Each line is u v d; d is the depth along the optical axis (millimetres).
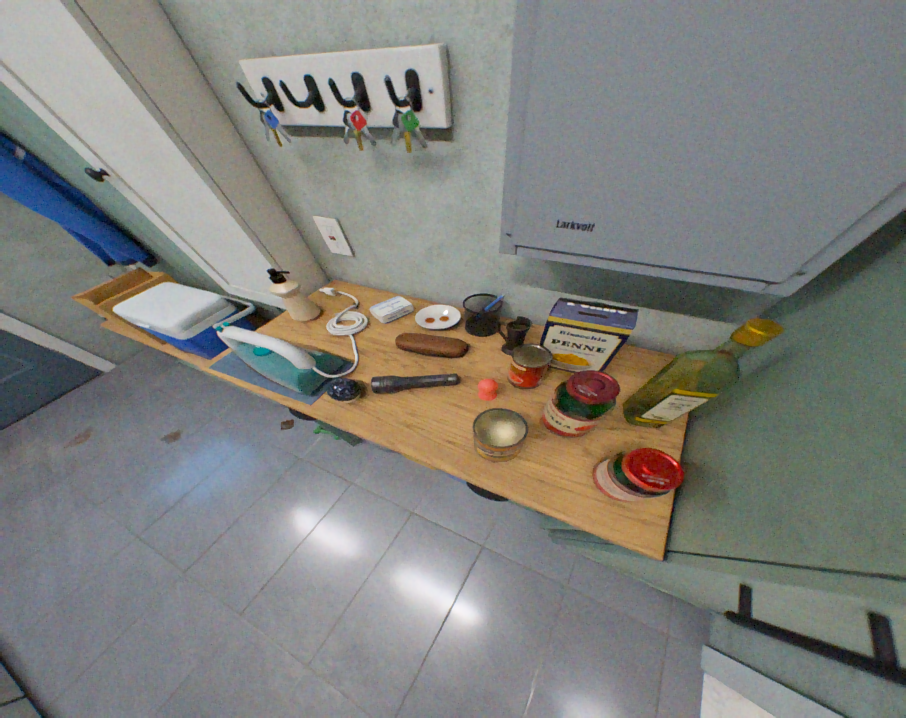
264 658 965
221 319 1173
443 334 725
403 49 366
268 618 1032
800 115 239
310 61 418
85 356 1784
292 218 756
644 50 242
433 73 374
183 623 1037
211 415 1627
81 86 505
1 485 1429
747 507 318
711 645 910
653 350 652
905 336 251
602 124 291
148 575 1140
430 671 921
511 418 477
